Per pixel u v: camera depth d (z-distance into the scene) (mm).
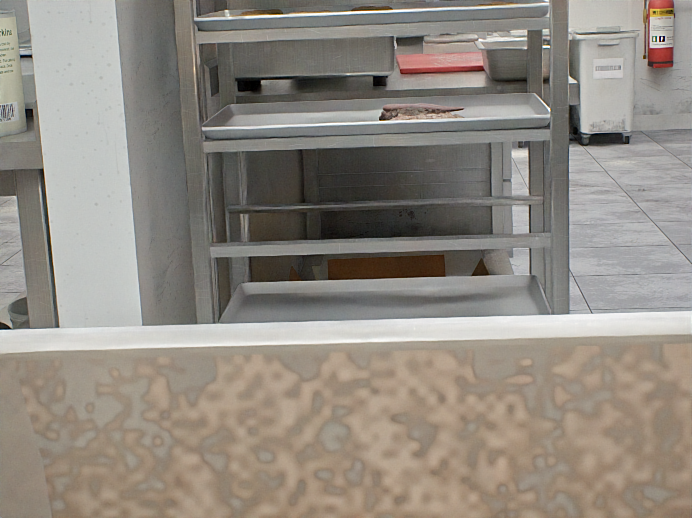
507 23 1791
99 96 1720
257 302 2179
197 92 1818
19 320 2768
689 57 8064
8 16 1856
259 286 2238
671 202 5780
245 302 2183
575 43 7606
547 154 2331
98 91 1719
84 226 1764
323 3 2334
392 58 2355
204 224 1856
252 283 2240
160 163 1955
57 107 1727
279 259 3549
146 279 1831
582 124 7563
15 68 1878
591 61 7445
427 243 1871
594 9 8027
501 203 2181
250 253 1889
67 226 1765
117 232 1763
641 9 8011
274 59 2362
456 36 3083
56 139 1737
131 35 1782
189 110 1818
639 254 4806
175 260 2051
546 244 1862
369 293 2206
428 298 2156
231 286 2422
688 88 8110
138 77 1819
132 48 1786
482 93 2287
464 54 2930
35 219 1843
